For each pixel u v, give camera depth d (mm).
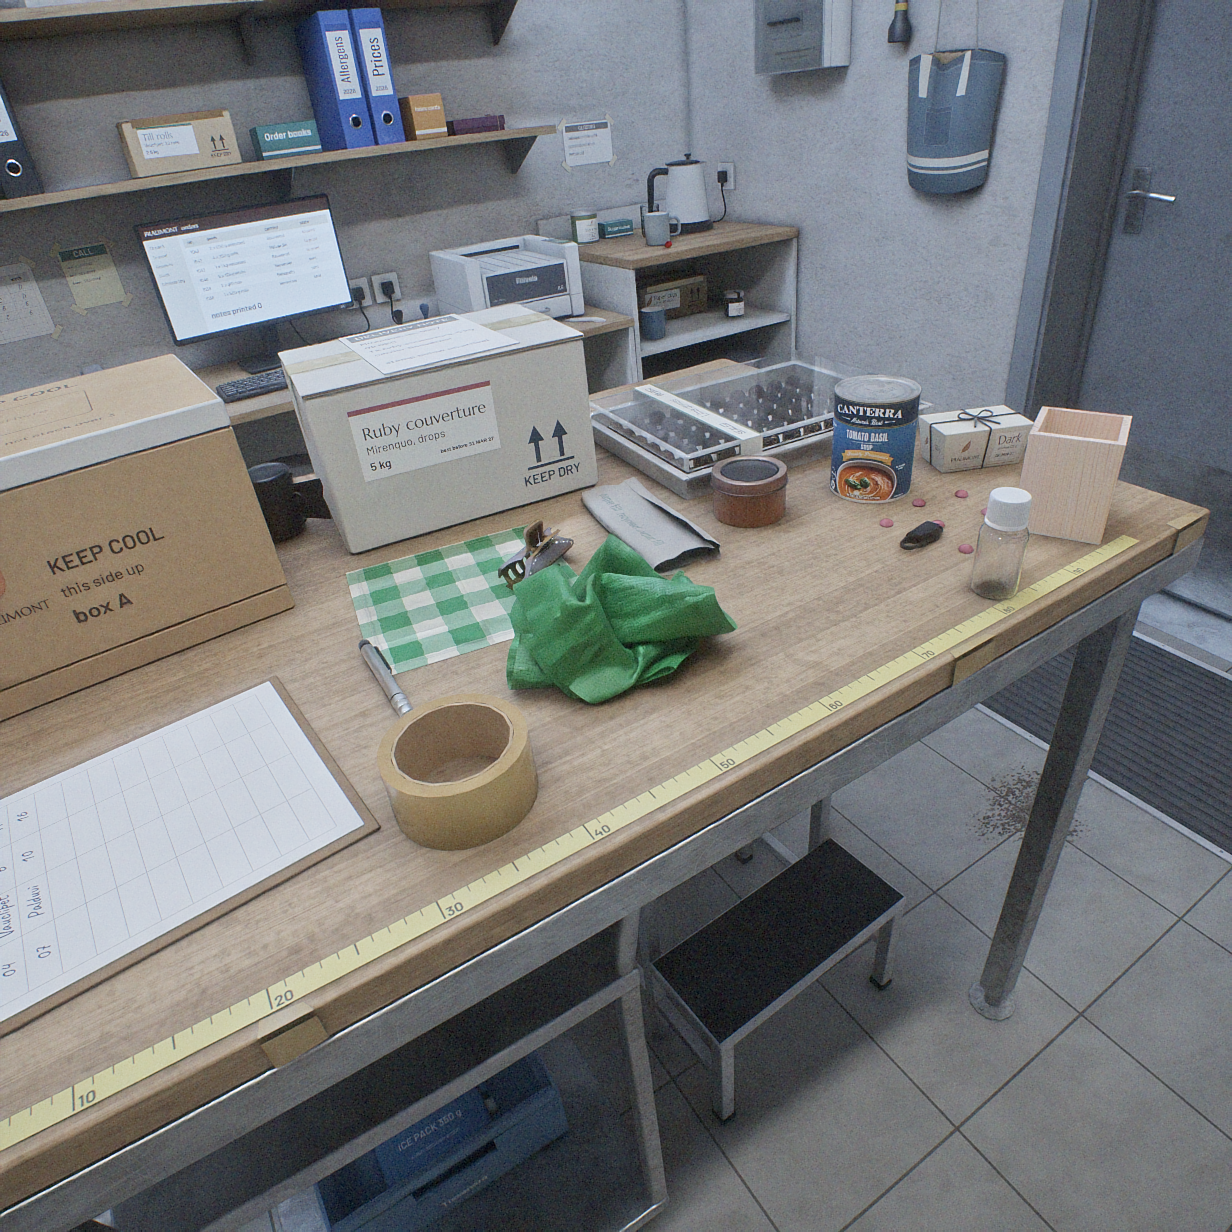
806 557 760
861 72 2188
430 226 2555
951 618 654
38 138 1944
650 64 2699
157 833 521
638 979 695
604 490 891
